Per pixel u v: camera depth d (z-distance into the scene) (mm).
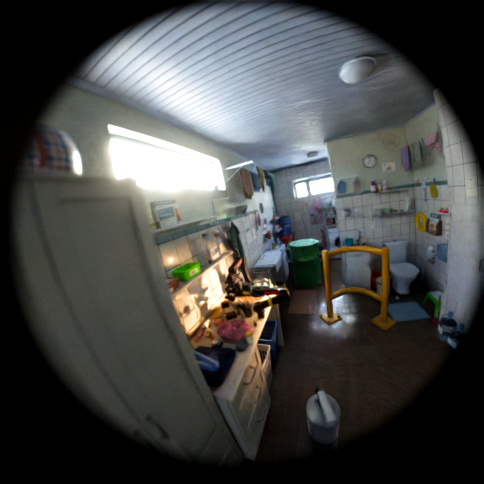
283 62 920
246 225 2741
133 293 524
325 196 4566
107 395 366
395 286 2494
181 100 1125
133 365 468
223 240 2007
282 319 2553
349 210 2853
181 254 1350
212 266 1386
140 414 430
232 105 1338
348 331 1994
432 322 1624
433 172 1857
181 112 1277
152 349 545
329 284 2188
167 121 1322
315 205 4612
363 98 1439
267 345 1584
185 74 884
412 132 2100
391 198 2571
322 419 733
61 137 428
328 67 991
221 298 1766
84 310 375
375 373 1359
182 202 1435
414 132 2053
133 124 1026
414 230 2537
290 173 4739
